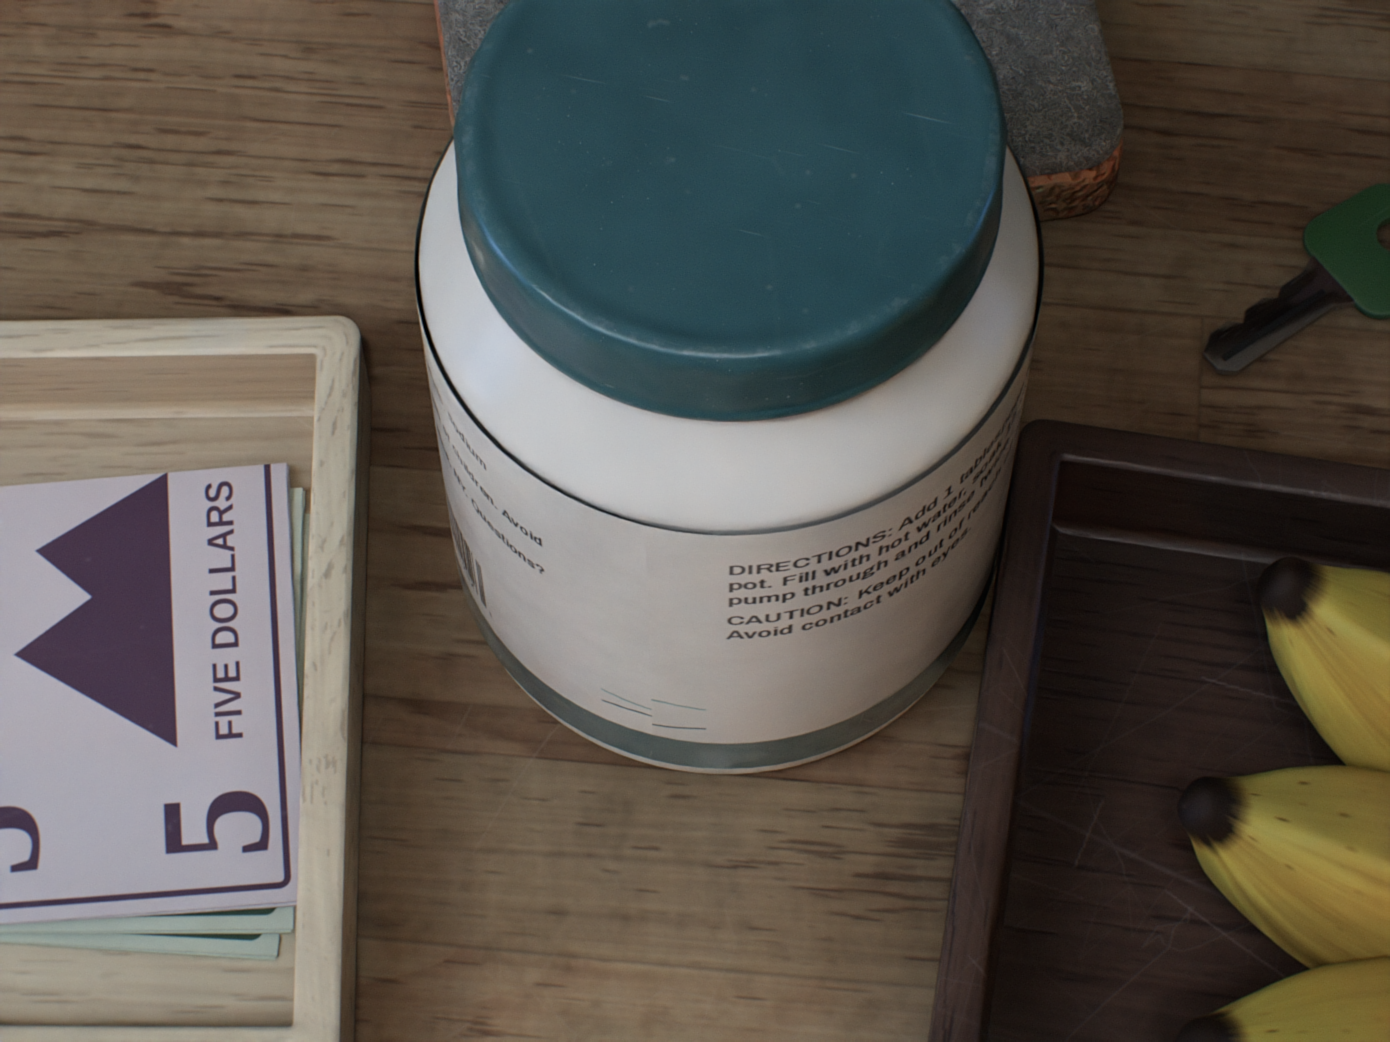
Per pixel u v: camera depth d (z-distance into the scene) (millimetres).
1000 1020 555
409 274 619
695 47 480
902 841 574
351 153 630
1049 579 587
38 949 560
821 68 479
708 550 493
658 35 481
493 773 579
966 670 587
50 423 600
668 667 533
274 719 573
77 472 596
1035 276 503
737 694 540
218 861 563
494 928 568
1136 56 639
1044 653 582
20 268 620
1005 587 561
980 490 519
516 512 509
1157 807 570
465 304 494
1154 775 572
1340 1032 499
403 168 629
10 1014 555
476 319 492
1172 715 577
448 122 633
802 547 494
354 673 569
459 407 498
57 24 642
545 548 512
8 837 564
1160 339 614
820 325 462
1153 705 578
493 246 468
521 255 466
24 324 586
